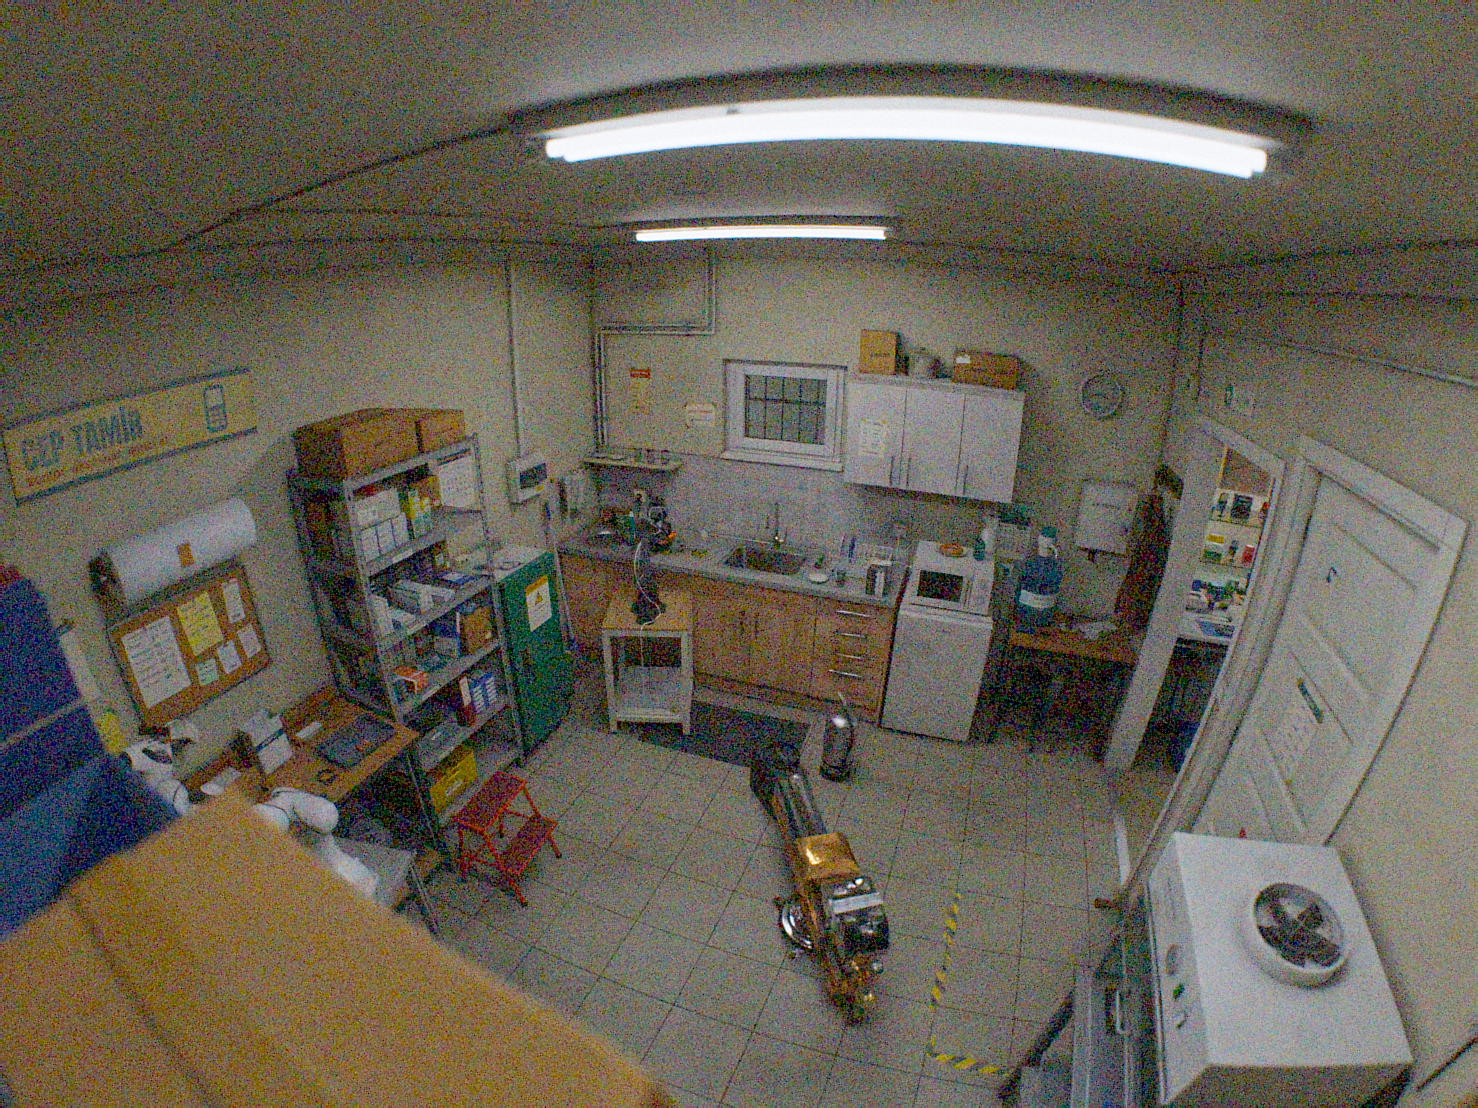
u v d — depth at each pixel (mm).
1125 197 1309
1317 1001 722
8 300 1187
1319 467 1481
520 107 908
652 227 2737
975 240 2891
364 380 2694
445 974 244
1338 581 1393
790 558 4256
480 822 2583
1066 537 3632
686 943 2539
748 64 749
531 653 3517
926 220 2343
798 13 572
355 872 1795
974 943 2444
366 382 2707
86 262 1358
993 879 2777
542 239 3363
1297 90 456
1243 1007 771
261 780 2066
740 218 2581
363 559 2389
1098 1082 1125
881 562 3728
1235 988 813
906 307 3550
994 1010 2113
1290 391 1692
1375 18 259
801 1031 2120
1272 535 1794
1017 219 2006
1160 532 3000
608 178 1632
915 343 3605
